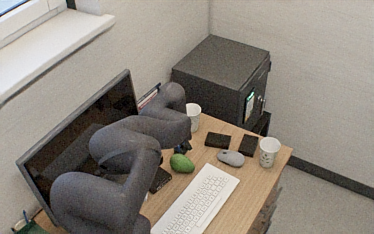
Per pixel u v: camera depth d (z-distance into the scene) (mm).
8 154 1093
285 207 2116
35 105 1129
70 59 1196
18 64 1043
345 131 1942
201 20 1917
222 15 1929
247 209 1276
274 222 2044
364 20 1505
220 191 1321
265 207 1549
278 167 1413
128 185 636
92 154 712
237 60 1753
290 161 2323
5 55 1087
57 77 1173
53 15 1266
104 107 1165
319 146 2117
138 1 1396
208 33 2050
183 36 1814
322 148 2113
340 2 1520
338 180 2185
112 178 1374
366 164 1991
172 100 961
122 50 1429
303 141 2166
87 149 1151
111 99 1184
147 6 1460
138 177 650
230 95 1624
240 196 1319
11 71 1017
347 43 1625
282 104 2084
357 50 1616
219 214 1265
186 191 1317
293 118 2101
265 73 1838
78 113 1071
